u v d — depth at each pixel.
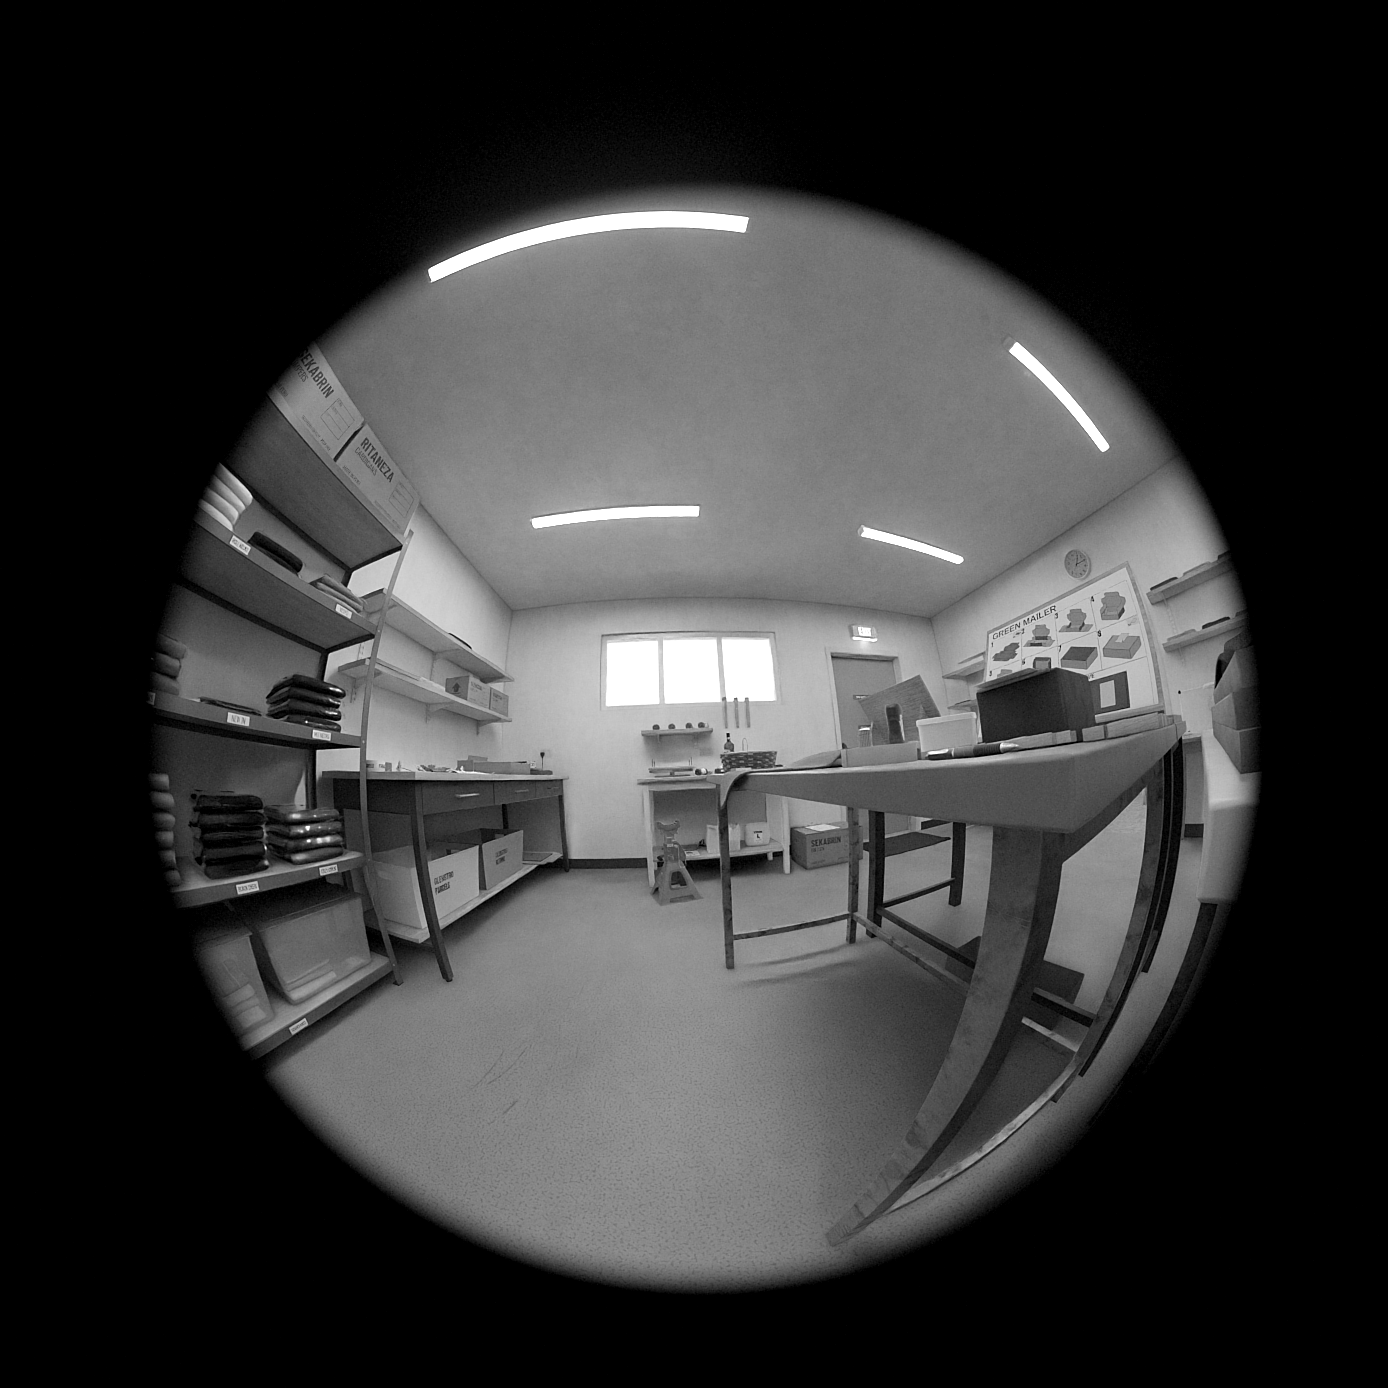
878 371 0.762
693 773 3.039
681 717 3.088
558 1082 0.504
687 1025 0.823
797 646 3.301
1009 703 0.252
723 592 3.179
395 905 0.922
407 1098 0.225
